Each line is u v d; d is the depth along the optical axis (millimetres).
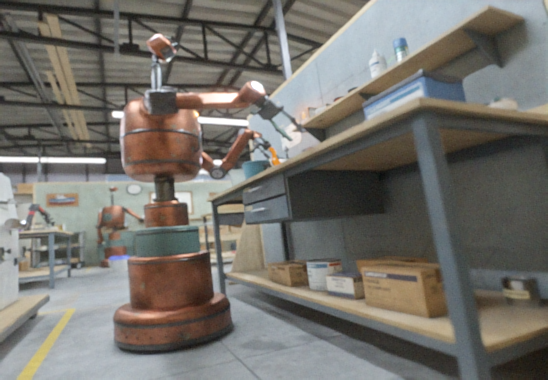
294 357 1150
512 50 1099
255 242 3087
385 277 1038
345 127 1920
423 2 1402
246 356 1193
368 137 922
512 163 1117
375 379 940
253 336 1419
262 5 4326
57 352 1389
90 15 3744
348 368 1027
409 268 1007
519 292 936
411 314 957
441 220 713
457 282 685
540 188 1045
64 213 6624
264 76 6225
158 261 1397
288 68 2607
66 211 6645
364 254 1820
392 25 1562
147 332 1287
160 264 1396
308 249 2353
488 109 811
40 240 6373
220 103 1221
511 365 960
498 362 696
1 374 1184
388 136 854
